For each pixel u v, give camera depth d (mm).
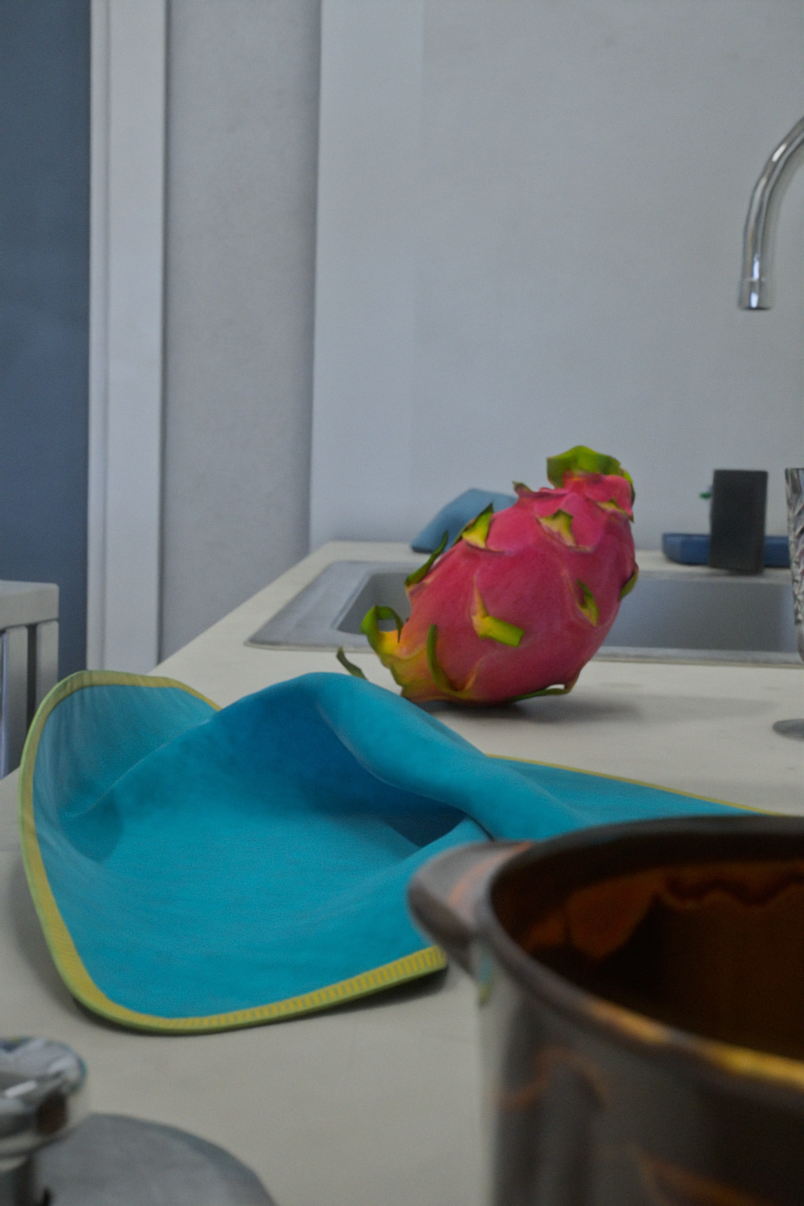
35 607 621
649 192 1608
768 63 1592
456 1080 238
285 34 1805
